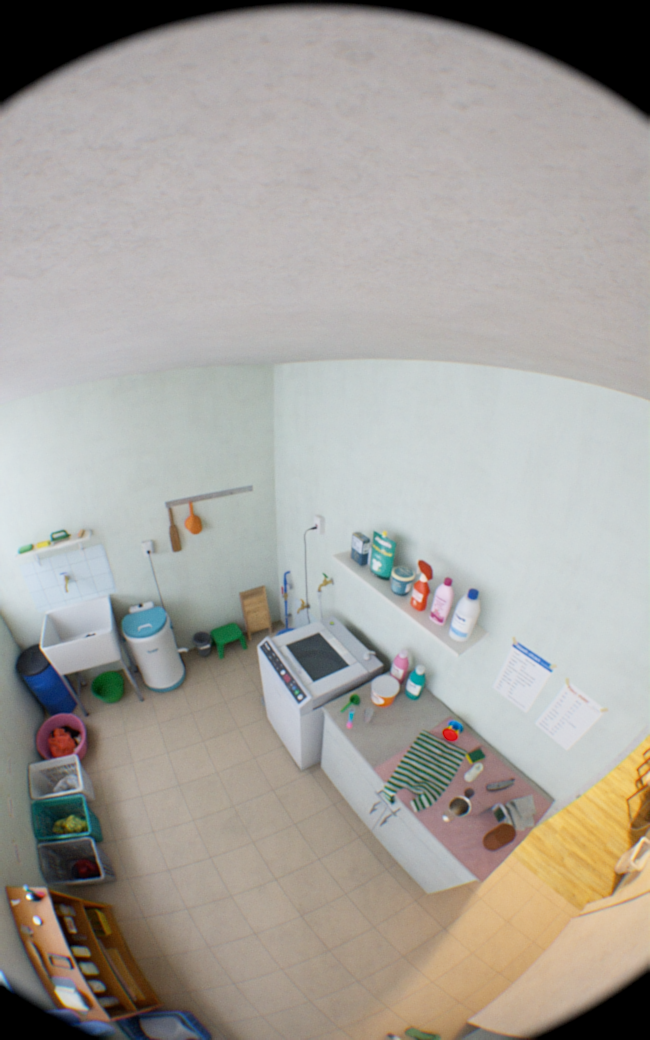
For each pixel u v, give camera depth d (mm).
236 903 1131
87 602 2321
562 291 172
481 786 1157
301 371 2090
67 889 866
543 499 982
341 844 1548
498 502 1150
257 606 3242
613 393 663
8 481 1677
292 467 2520
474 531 1280
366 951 842
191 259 189
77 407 1785
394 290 290
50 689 2003
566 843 1217
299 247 185
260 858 1439
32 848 880
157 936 793
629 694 742
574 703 951
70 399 1734
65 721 2026
